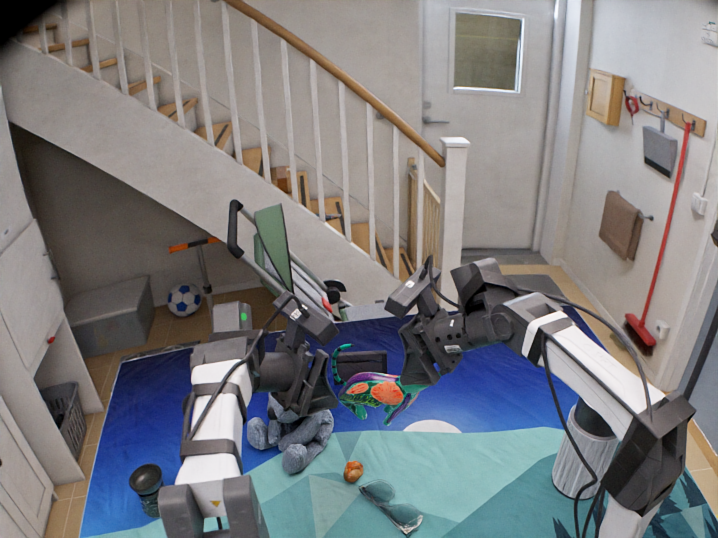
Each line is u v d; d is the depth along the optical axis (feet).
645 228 7.649
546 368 2.059
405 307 2.332
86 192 7.874
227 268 10.086
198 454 1.640
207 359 1.979
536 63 7.890
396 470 3.756
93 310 8.777
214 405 1.795
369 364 4.183
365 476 3.724
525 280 10.623
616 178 7.996
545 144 9.397
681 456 1.933
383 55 7.063
